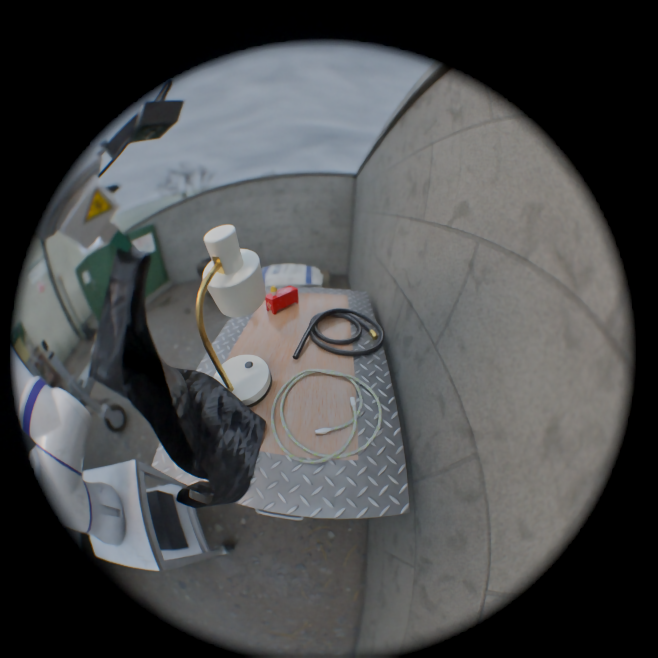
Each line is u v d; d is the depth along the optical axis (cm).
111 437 59.6
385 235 65.5
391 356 60.1
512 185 7.1
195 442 22.0
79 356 106.4
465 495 16.0
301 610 19.9
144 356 18.8
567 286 5.2
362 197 115.3
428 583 10.3
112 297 10.6
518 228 9.6
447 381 27.9
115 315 11.1
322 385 44.8
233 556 37.5
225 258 26.2
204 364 48.2
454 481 19.6
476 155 9.6
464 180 15.4
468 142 9.1
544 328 9.0
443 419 27.3
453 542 12.8
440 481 23.1
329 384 45.1
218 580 25.3
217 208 167.8
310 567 38.5
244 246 210.3
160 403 19.6
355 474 29.6
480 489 13.8
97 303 117.0
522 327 12.3
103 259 96.4
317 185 154.7
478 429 18.1
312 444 34.0
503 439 13.1
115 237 7.4
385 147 45.4
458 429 22.6
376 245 81.6
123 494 17.8
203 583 21.0
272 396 41.9
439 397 29.8
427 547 17.5
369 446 33.8
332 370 47.4
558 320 7.1
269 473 29.1
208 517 48.9
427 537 19.2
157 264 195.4
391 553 27.8
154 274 194.9
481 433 17.3
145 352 18.3
